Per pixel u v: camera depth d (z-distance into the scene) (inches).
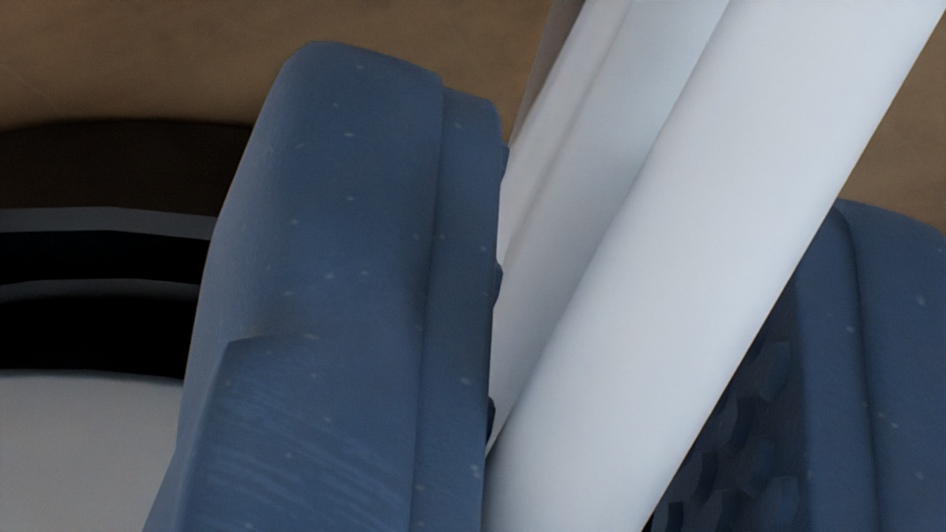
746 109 3.63
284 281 4.10
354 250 4.15
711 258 3.74
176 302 9.65
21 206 9.23
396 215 4.23
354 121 4.38
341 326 4.02
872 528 4.16
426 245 4.22
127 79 9.87
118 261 9.42
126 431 8.67
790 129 3.62
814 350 4.42
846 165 3.70
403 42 9.62
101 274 9.55
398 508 3.77
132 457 8.53
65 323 9.33
